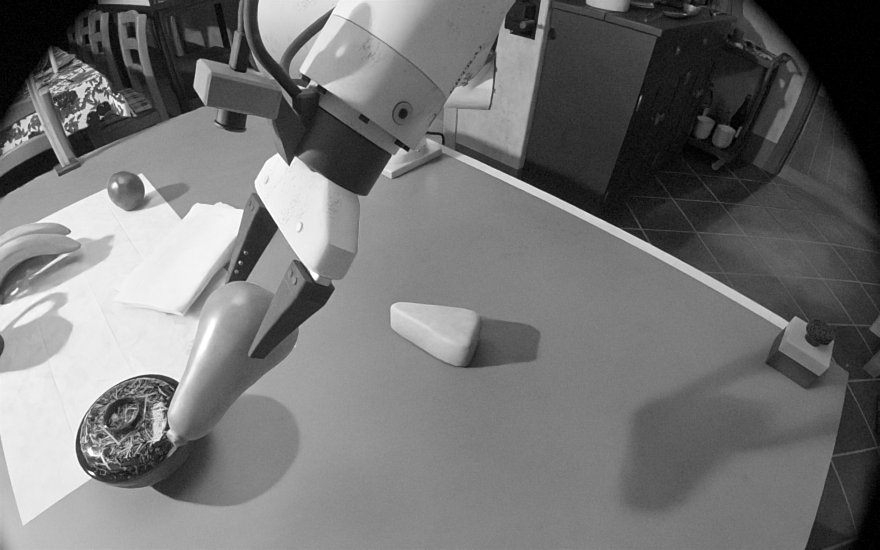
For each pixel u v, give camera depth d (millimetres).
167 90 2547
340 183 229
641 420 502
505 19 1466
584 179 1757
